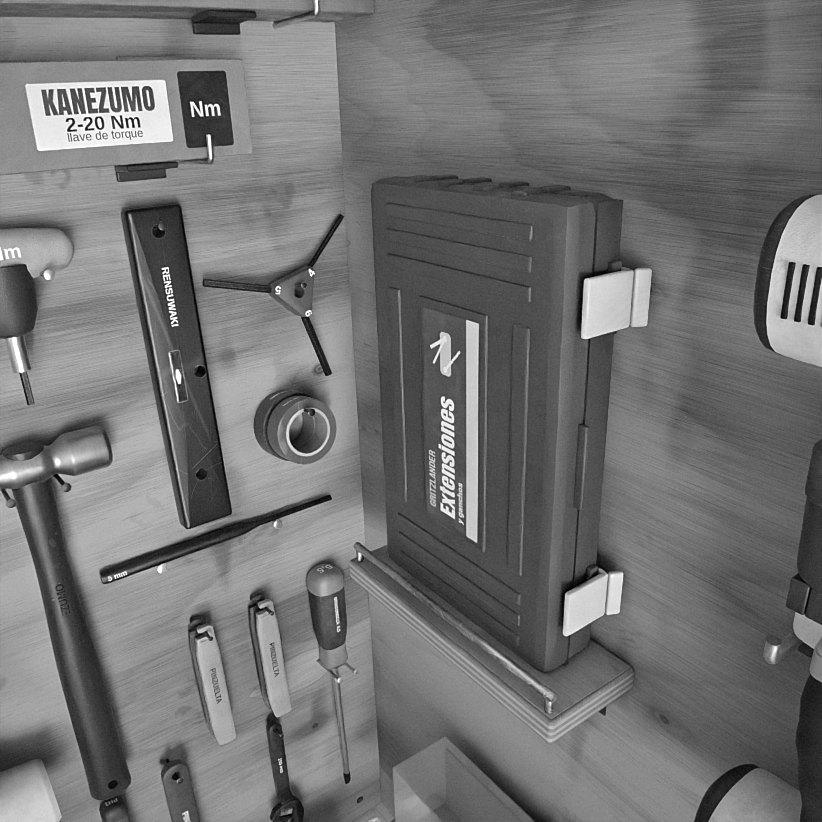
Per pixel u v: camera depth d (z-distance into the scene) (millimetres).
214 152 474
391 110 522
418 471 509
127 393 541
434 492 496
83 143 428
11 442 503
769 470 358
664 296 382
